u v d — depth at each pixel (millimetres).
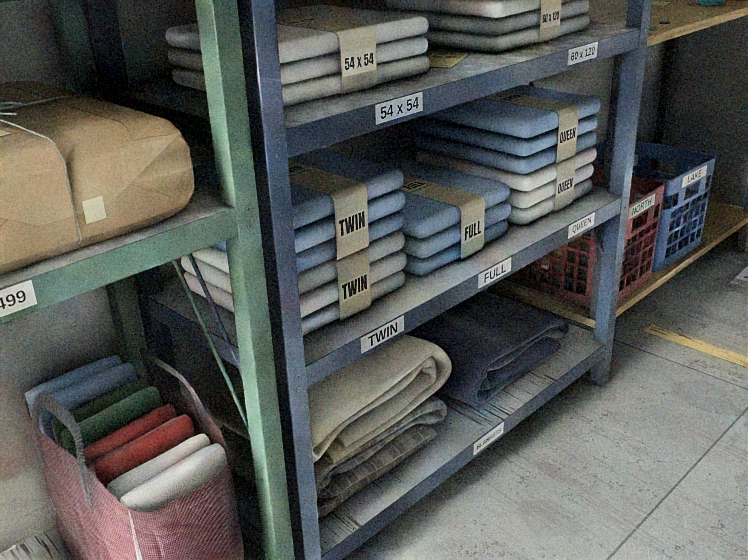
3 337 1292
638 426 1842
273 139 1017
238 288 1069
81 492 1169
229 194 1006
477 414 1703
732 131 2666
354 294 1300
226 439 1549
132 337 1411
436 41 1500
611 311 1908
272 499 1218
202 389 1629
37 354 1343
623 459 1740
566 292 2099
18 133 877
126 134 896
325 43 1132
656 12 2054
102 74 1248
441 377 1607
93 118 928
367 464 1505
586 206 1728
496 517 1594
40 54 1205
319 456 1386
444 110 1670
